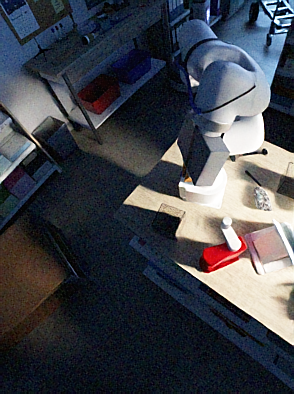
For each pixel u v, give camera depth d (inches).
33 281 46.96
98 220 71.14
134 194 30.11
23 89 69.41
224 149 14.01
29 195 75.97
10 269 49.47
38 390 49.58
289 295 20.51
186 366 47.02
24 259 50.13
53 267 47.82
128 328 53.72
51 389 49.23
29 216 56.08
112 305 57.38
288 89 75.40
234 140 18.48
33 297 45.09
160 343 50.62
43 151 74.37
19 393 49.96
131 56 92.13
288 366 35.38
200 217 26.73
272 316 19.94
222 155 14.03
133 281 59.67
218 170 15.15
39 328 57.30
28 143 67.20
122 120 92.19
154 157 79.23
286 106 73.32
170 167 31.13
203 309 48.82
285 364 36.51
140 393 45.86
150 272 55.58
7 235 54.50
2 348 50.46
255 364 44.50
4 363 54.06
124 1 70.70
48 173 78.50
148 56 85.63
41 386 49.91
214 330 49.79
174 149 32.56
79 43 63.19
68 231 71.23
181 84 87.69
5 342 51.08
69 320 57.17
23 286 46.76
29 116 76.37
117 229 68.35
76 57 58.40
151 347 50.50
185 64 15.08
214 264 19.01
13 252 51.64
